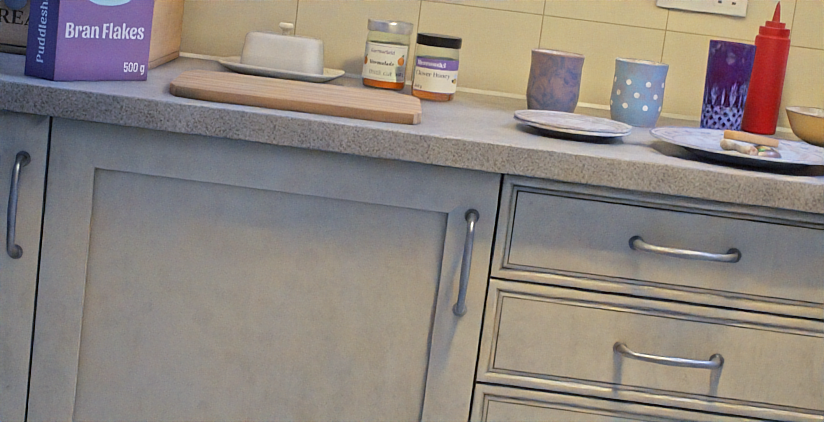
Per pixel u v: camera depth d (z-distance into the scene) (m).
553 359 2.219
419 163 2.180
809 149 2.335
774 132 2.632
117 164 2.202
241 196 2.208
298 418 2.259
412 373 2.239
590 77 2.718
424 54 2.726
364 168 2.185
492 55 2.720
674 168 2.124
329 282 2.223
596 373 2.219
